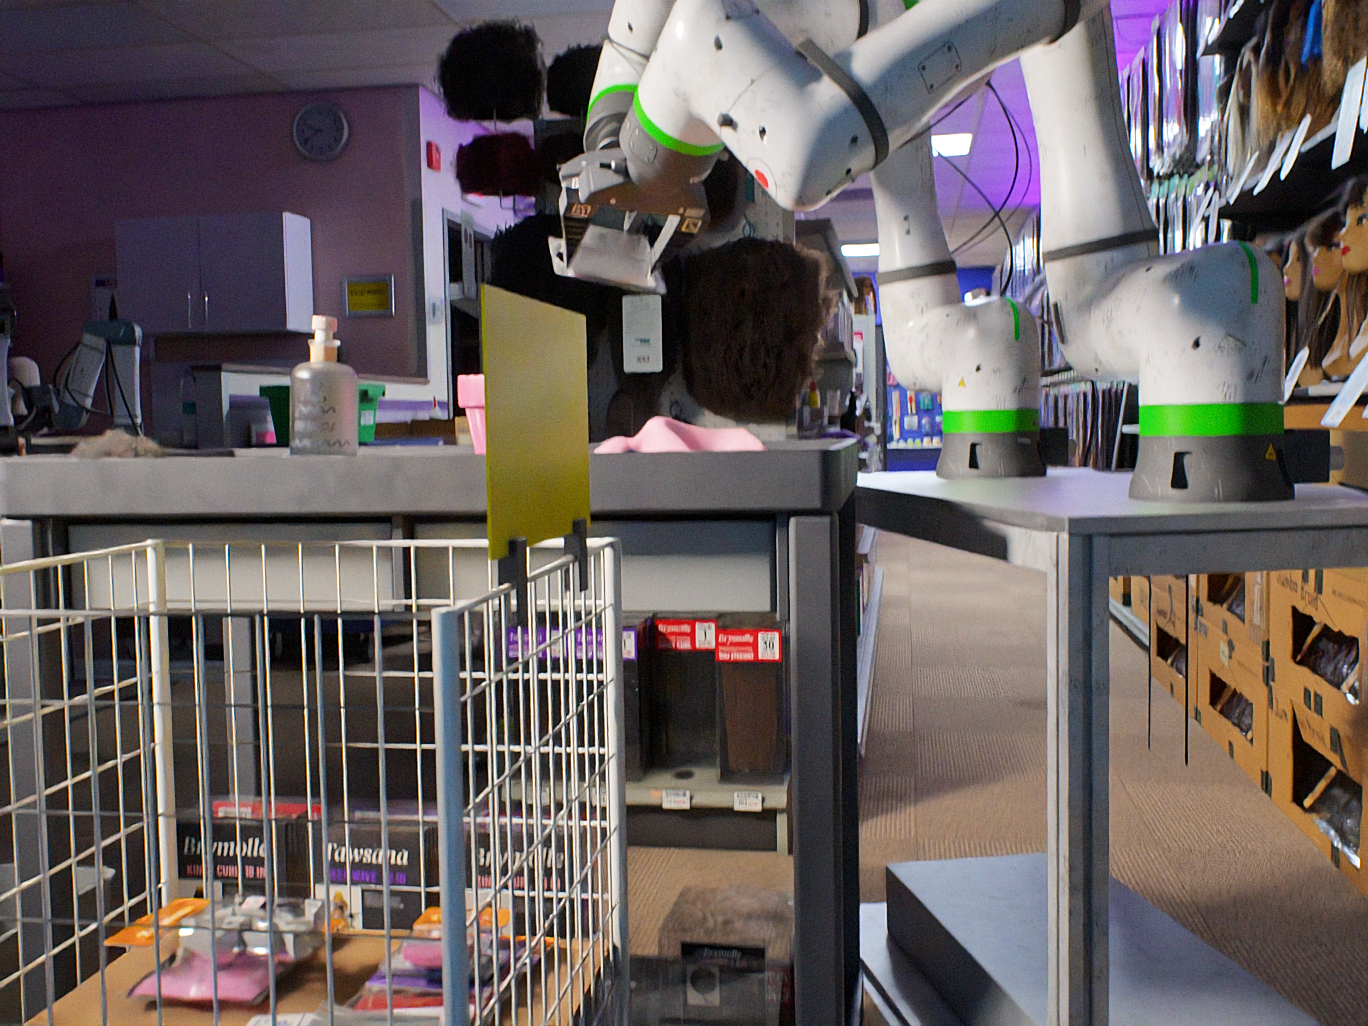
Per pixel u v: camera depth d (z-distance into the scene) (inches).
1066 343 59.19
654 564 51.57
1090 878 46.13
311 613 31.66
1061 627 45.68
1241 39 166.41
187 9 225.53
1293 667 115.82
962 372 73.42
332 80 273.47
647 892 101.69
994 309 72.68
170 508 53.45
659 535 51.46
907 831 115.42
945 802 123.86
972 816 119.38
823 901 50.27
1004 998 60.33
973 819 118.49
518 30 117.16
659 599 51.62
